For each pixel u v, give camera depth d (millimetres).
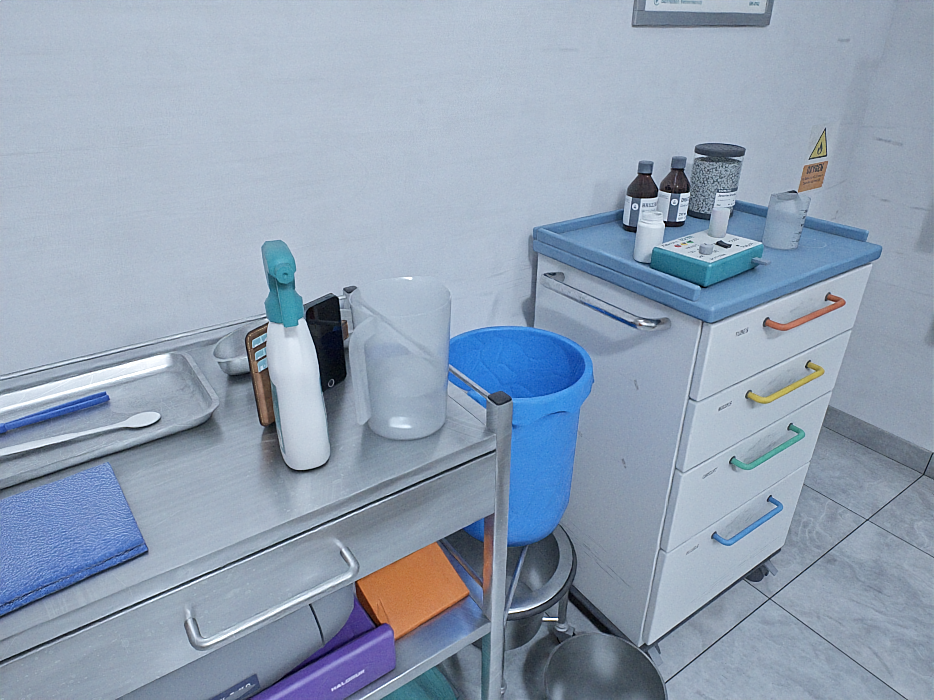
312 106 945
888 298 1976
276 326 630
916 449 2014
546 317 1308
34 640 511
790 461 1380
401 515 702
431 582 932
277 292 614
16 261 805
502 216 1238
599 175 1349
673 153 1460
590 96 1250
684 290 980
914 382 1976
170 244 904
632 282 1066
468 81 1080
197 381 828
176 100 839
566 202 1323
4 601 514
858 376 2117
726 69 1454
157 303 925
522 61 1127
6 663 504
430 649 856
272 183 955
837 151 1886
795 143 1738
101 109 796
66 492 632
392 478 675
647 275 1035
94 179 820
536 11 1105
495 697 984
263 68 886
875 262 1980
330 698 773
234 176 919
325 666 753
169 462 697
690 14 1306
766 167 1701
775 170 1732
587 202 1359
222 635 573
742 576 1518
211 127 876
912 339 1949
